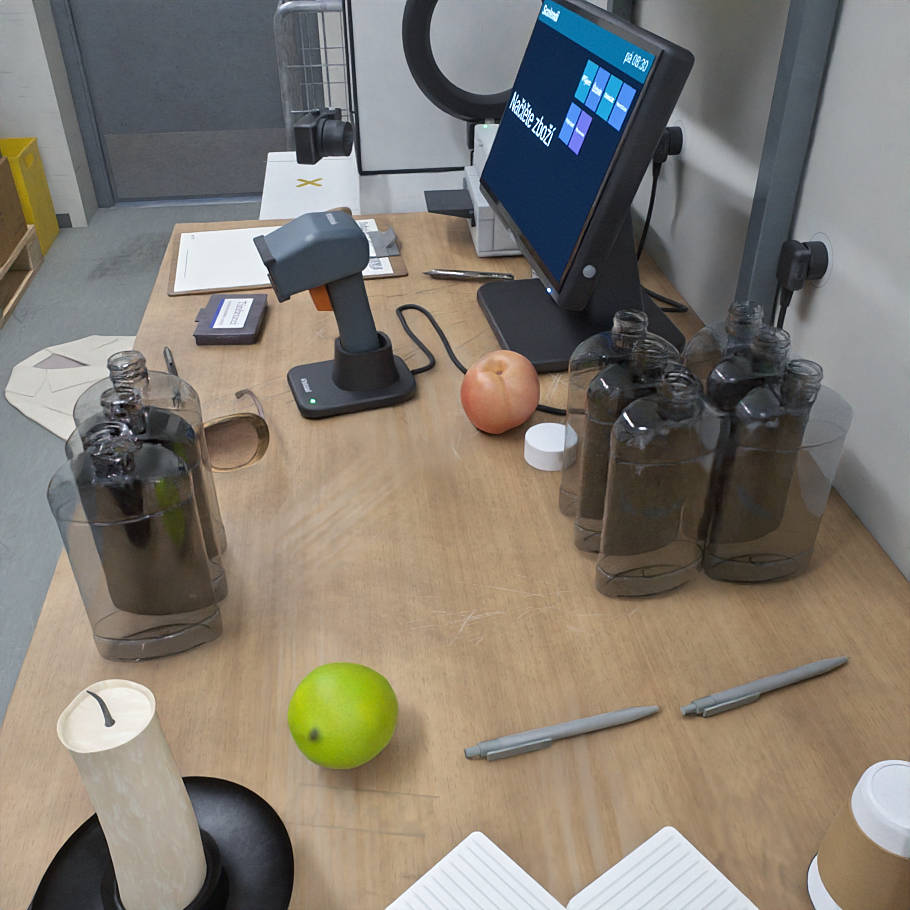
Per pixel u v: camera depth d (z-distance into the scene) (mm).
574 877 522
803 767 582
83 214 3709
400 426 917
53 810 559
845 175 780
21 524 2134
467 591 718
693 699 628
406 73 1590
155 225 3746
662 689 636
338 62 3506
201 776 529
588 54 899
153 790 408
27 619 1876
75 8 3506
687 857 522
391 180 1686
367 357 930
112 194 3913
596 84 866
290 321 1114
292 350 1052
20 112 3460
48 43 3408
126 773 393
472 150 1681
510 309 1094
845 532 776
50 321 3017
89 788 401
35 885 520
